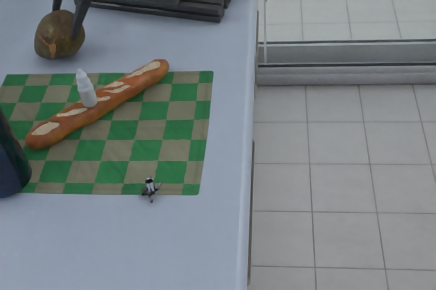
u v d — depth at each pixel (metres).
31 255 0.680
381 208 1.752
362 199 1.780
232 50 0.914
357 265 1.627
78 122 0.802
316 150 1.930
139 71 0.857
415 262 1.619
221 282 0.637
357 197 1.786
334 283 1.594
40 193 0.744
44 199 0.736
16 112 0.852
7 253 0.685
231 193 0.720
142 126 0.812
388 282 1.584
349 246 1.670
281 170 1.882
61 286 0.649
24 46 0.963
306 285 1.596
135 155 0.775
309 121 2.024
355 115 2.027
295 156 1.919
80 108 0.809
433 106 2.028
